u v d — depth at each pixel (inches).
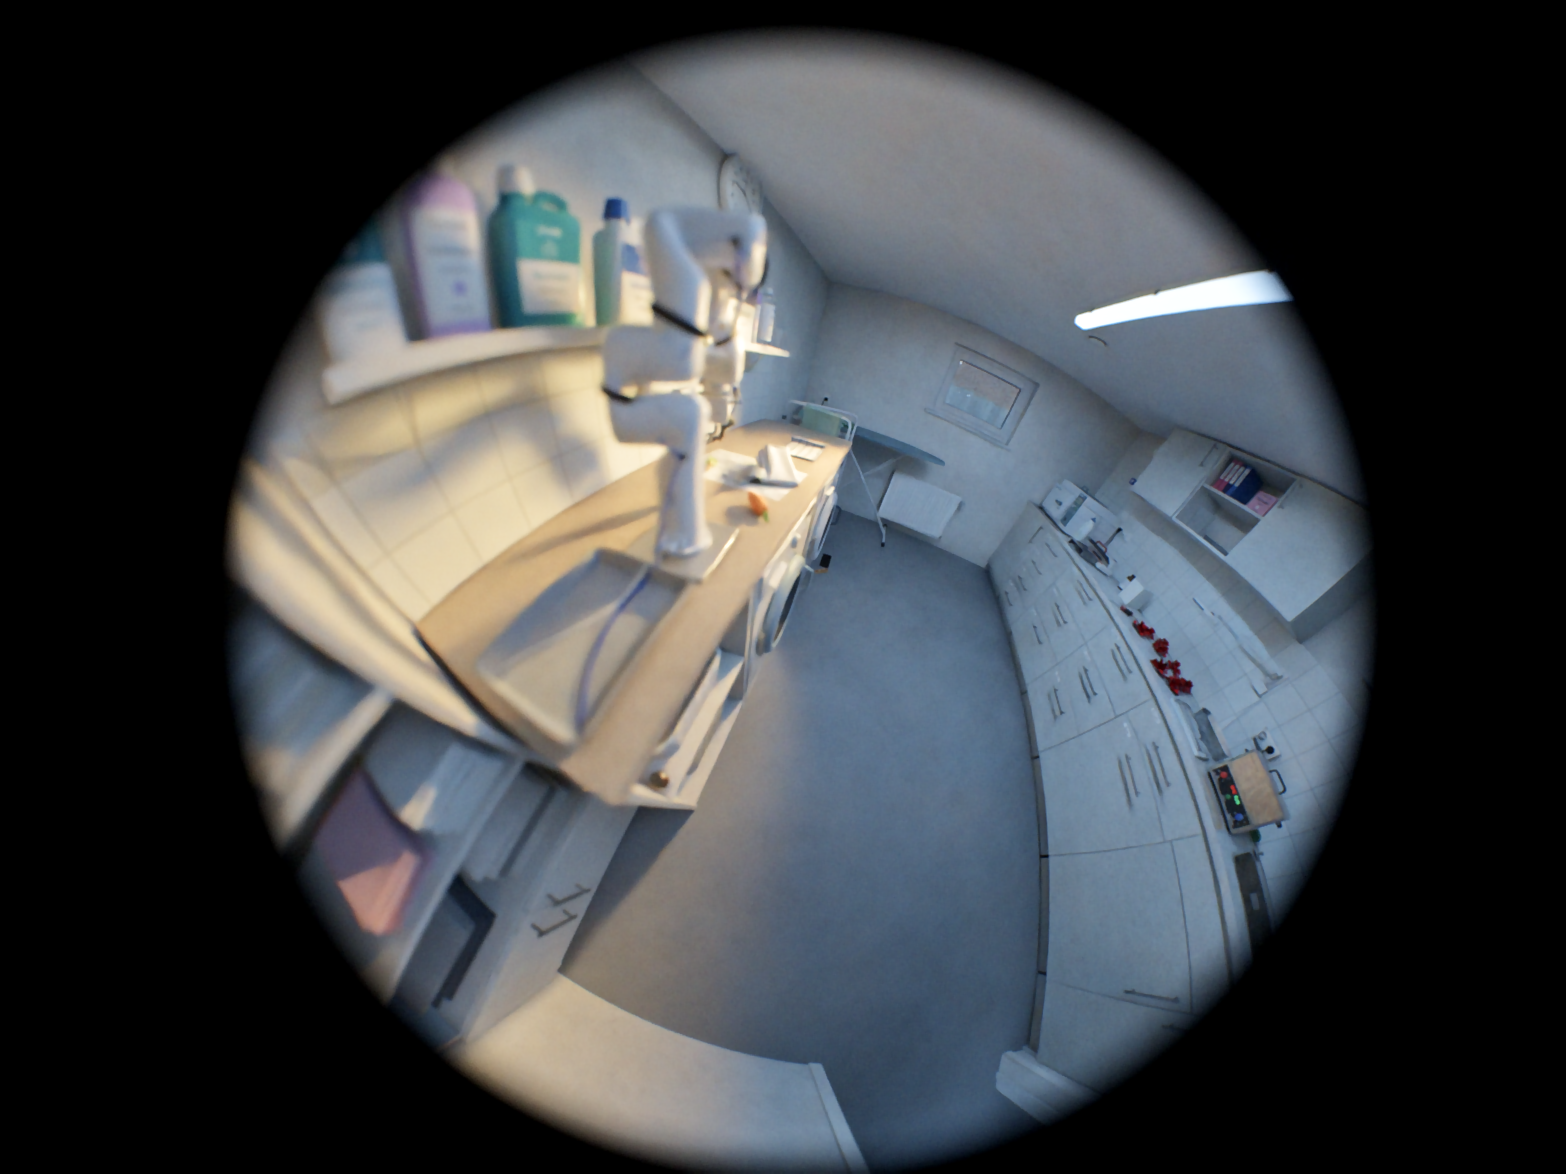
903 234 24.40
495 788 10.65
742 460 39.54
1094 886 21.53
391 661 5.41
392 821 5.26
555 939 14.07
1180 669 32.64
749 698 51.86
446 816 7.23
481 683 11.27
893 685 60.26
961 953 24.15
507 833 12.07
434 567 12.27
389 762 6.18
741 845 34.29
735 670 34.38
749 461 39.70
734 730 47.02
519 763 12.48
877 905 30.23
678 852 31.43
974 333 55.05
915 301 53.94
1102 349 28.41
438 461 10.20
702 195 14.19
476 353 6.54
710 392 25.33
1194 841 12.00
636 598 18.54
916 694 59.68
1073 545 62.12
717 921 25.76
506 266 5.60
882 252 32.35
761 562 23.97
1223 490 22.30
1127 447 54.98
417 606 11.40
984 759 50.66
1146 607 45.45
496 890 11.08
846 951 24.88
